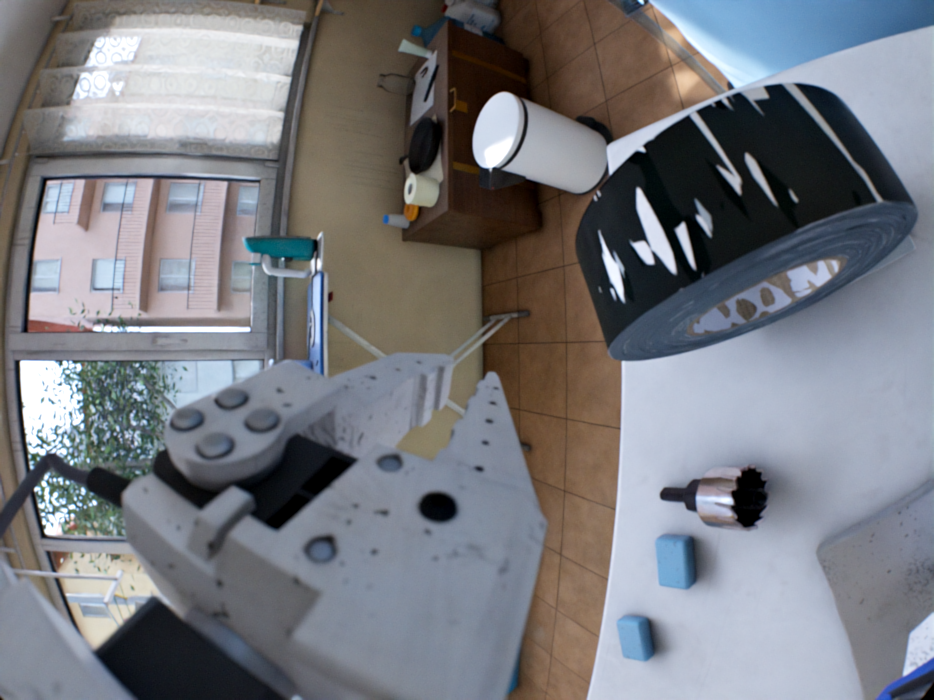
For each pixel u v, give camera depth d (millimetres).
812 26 169
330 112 1585
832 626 108
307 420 67
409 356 122
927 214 86
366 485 56
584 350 1375
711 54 363
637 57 1064
